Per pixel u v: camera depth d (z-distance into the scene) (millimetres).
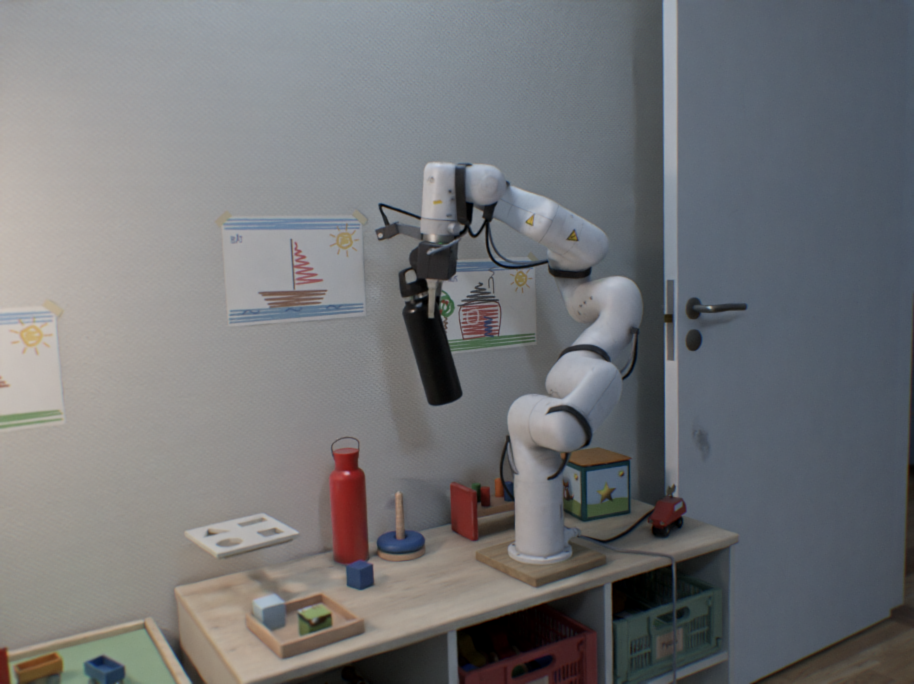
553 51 1942
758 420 2120
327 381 1719
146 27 1482
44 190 1420
